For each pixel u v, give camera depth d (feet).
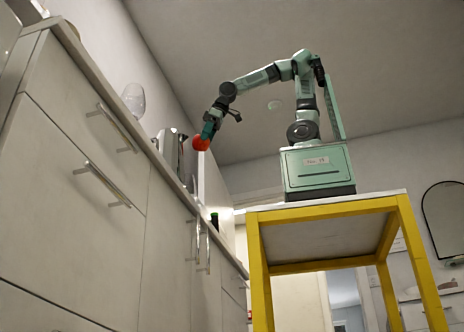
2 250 1.747
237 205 11.833
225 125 11.108
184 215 4.182
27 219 1.949
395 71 9.734
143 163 3.454
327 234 3.874
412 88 10.227
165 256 3.503
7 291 1.722
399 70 9.711
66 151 2.393
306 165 3.929
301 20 8.470
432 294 2.816
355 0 8.104
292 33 8.736
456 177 10.231
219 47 8.965
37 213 2.031
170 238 3.696
